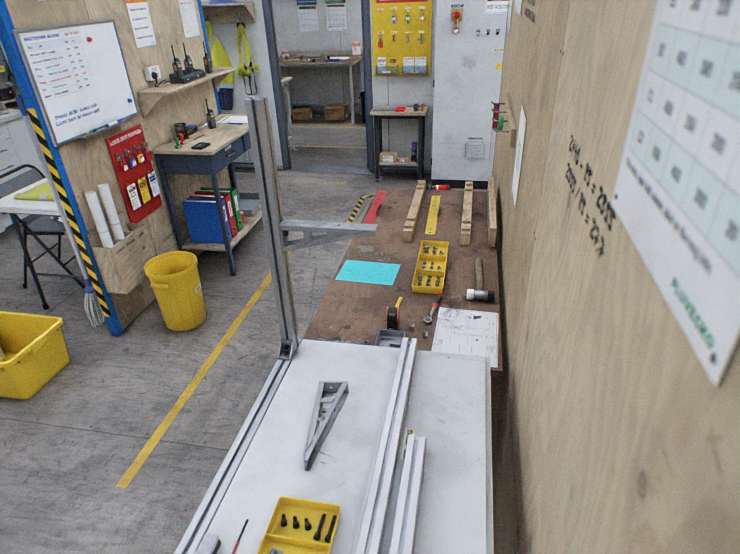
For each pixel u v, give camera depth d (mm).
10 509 2038
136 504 2038
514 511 1202
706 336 325
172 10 3332
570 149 826
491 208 2354
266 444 1150
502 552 1387
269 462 1106
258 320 3127
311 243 1243
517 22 2191
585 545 580
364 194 4909
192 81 3308
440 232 2359
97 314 3029
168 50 3319
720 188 320
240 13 4861
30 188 3196
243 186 5223
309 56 7218
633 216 483
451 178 4874
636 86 511
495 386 2016
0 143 4337
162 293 2895
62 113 2481
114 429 2391
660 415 396
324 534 955
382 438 1083
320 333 1712
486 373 1330
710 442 317
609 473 512
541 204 1109
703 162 346
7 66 4884
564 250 820
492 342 1638
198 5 3633
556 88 1014
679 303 368
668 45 424
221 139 3381
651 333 426
